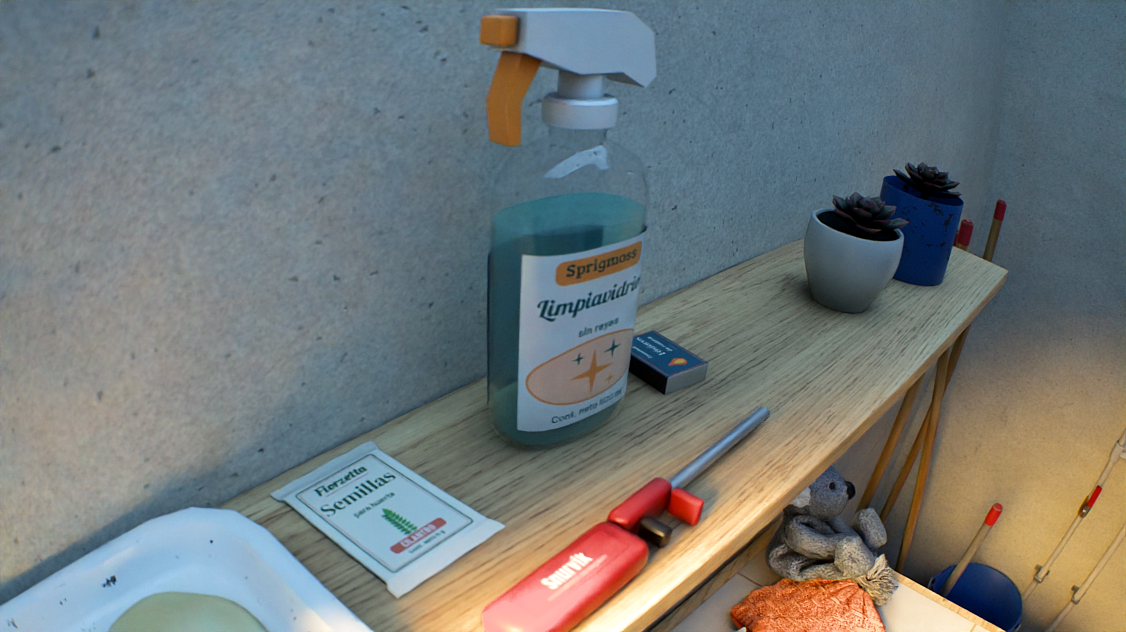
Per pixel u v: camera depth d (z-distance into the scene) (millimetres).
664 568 358
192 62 230
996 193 1398
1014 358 1563
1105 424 1429
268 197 306
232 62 247
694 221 581
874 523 1083
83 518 301
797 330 568
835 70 627
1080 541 1594
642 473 416
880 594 1013
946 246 644
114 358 283
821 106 641
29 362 242
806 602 1019
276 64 265
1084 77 1036
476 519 375
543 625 300
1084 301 1351
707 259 627
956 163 1102
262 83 267
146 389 305
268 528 359
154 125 237
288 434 390
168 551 322
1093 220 1232
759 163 610
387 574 339
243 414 359
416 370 441
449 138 366
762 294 617
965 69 951
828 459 446
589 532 348
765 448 442
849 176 769
